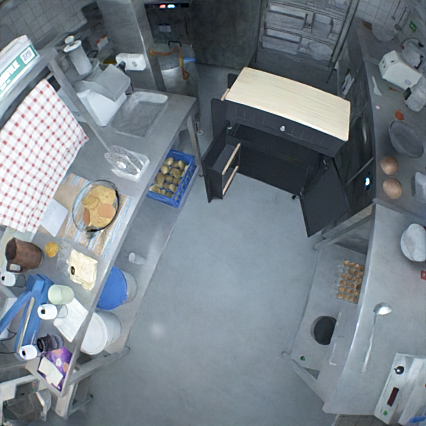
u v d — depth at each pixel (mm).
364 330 683
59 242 883
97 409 1247
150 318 1560
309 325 1307
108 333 1131
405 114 1094
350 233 1154
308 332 1290
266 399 1278
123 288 1210
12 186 514
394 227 828
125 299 1192
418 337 626
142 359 1437
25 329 672
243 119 1225
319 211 1410
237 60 2388
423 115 1099
